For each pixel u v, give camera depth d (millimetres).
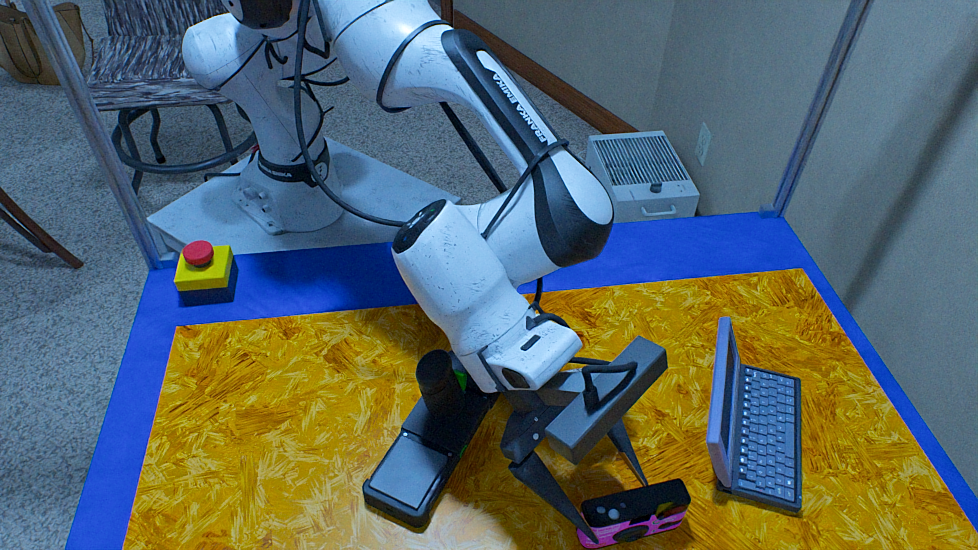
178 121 2701
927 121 1167
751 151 1764
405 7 658
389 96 677
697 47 2021
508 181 2462
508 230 656
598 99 2649
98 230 2235
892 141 1254
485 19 3074
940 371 1189
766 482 777
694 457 819
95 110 853
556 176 627
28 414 1735
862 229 1360
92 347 1891
